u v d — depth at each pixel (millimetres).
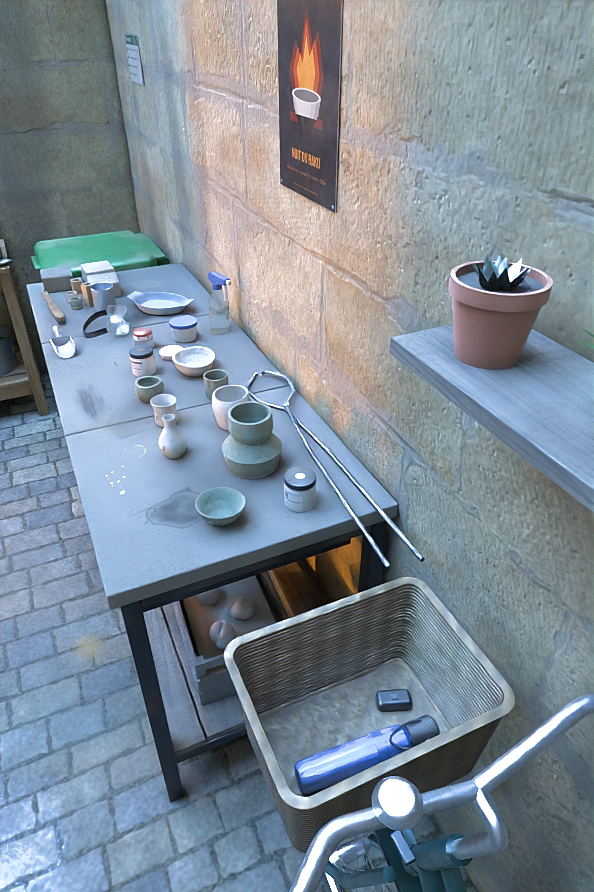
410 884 948
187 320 2049
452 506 1192
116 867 1550
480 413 710
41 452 3007
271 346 1917
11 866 1551
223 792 1696
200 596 1858
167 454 1505
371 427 1420
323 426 1640
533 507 974
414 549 1250
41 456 2976
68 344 2028
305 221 1471
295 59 1313
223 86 1754
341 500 1364
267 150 1574
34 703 1915
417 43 954
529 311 721
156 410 1605
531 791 1178
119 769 1747
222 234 2091
